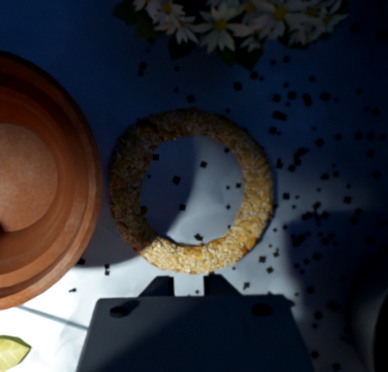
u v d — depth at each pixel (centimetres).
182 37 32.0
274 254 45.1
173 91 44.4
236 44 31.2
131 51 44.3
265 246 45.2
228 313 20.0
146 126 43.3
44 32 44.6
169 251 44.2
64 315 46.8
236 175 44.8
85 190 35.8
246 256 45.4
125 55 44.3
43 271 35.8
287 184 44.6
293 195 44.6
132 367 17.5
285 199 44.6
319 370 46.0
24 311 47.1
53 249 36.4
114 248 46.0
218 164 44.8
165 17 30.8
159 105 44.6
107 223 45.8
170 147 44.9
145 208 45.1
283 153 44.4
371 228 44.5
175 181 45.0
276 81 43.8
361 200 44.4
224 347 18.0
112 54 44.4
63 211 38.8
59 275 33.3
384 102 43.5
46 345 47.2
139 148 43.6
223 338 18.5
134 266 46.0
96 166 32.5
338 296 45.2
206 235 45.4
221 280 26.7
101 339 19.3
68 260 33.2
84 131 32.3
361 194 44.3
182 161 44.9
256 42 29.8
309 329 45.7
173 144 44.8
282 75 43.8
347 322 45.4
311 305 45.5
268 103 44.0
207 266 44.2
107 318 20.6
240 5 27.9
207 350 18.0
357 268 44.9
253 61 33.0
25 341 47.3
